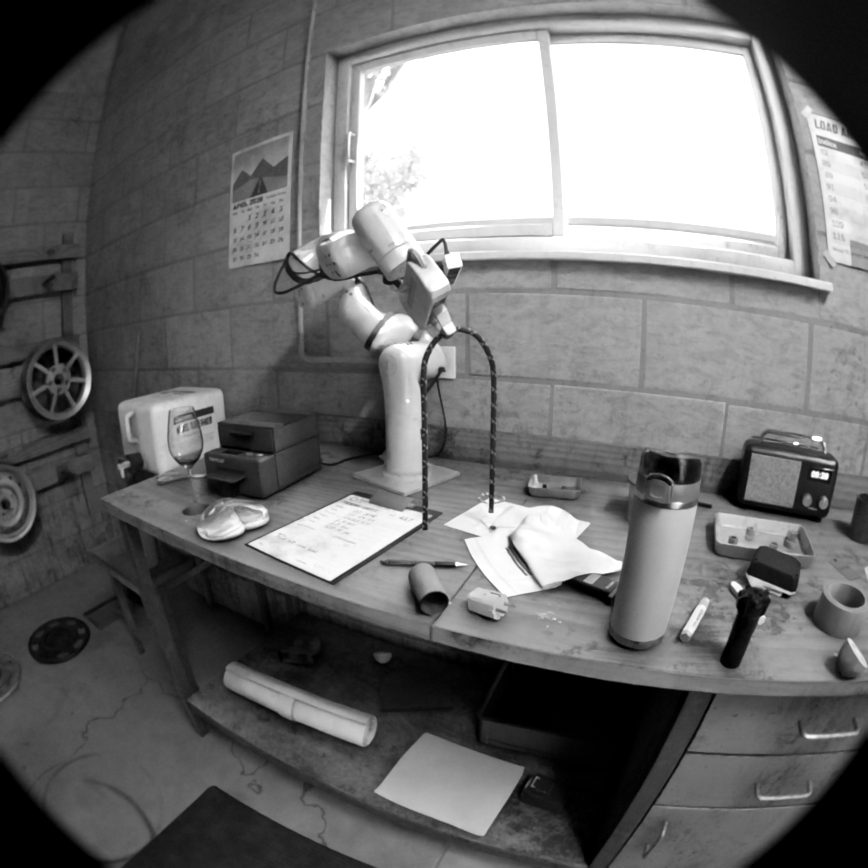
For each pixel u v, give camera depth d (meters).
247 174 1.391
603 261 1.006
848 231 0.683
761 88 0.732
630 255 0.963
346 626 1.718
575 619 0.611
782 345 0.869
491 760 1.059
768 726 0.462
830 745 0.408
